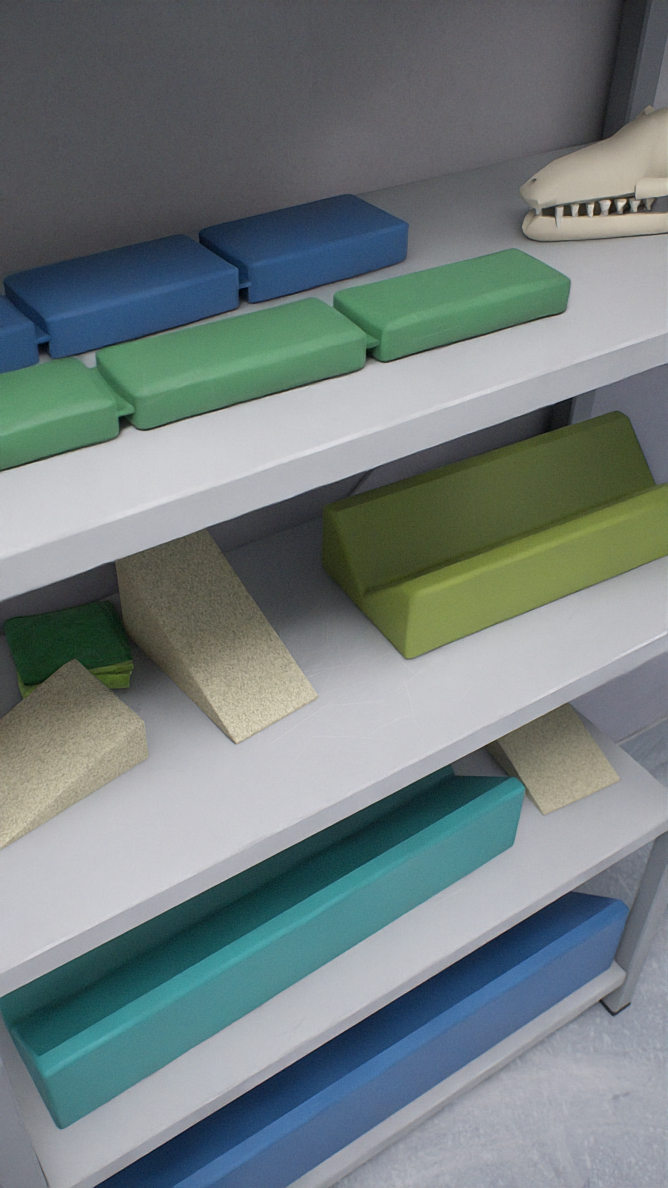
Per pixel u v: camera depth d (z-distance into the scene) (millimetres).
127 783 879
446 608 976
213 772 890
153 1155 1289
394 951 1170
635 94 1039
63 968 1100
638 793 1343
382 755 907
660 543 1098
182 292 738
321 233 805
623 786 1351
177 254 770
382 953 1168
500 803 1192
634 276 836
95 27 768
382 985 1139
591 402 1272
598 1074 1582
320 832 1242
